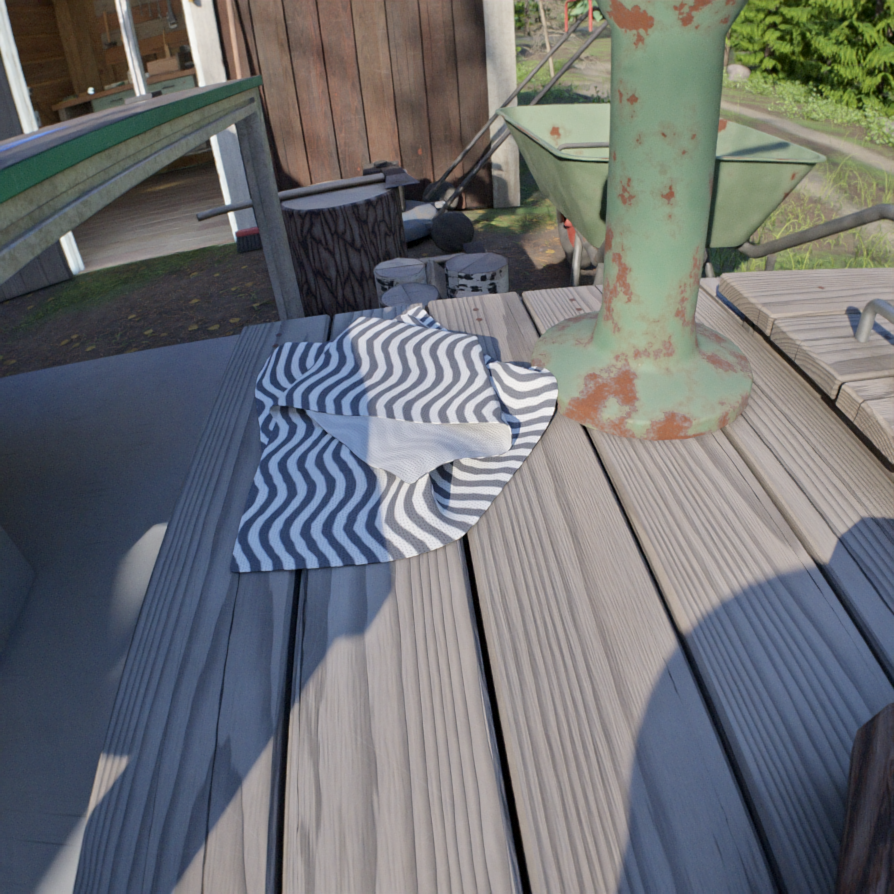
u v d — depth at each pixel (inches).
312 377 19.07
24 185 12.37
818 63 336.20
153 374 48.35
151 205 148.14
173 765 9.71
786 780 8.74
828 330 17.64
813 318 18.35
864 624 11.11
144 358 51.04
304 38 87.30
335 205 59.03
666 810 8.68
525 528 14.31
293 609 13.04
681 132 13.32
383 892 7.93
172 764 9.72
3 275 12.08
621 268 16.37
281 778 9.83
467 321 23.34
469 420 16.77
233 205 61.29
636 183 14.58
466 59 93.17
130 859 8.16
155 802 9.08
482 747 9.97
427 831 8.76
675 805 8.73
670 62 12.28
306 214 58.95
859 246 89.01
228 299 83.71
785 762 9.01
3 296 98.19
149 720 10.47
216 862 8.26
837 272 21.60
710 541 13.46
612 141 14.72
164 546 14.45
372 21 87.14
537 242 93.38
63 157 14.18
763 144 50.47
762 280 20.97
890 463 14.60
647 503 14.67
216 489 16.17
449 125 100.33
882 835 5.65
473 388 17.94
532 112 65.88
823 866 7.40
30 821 18.66
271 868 8.29
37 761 20.94
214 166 186.59
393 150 101.53
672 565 13.01
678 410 16.51
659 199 14.52
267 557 13.93
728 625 11.55
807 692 10.05
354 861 8.36
